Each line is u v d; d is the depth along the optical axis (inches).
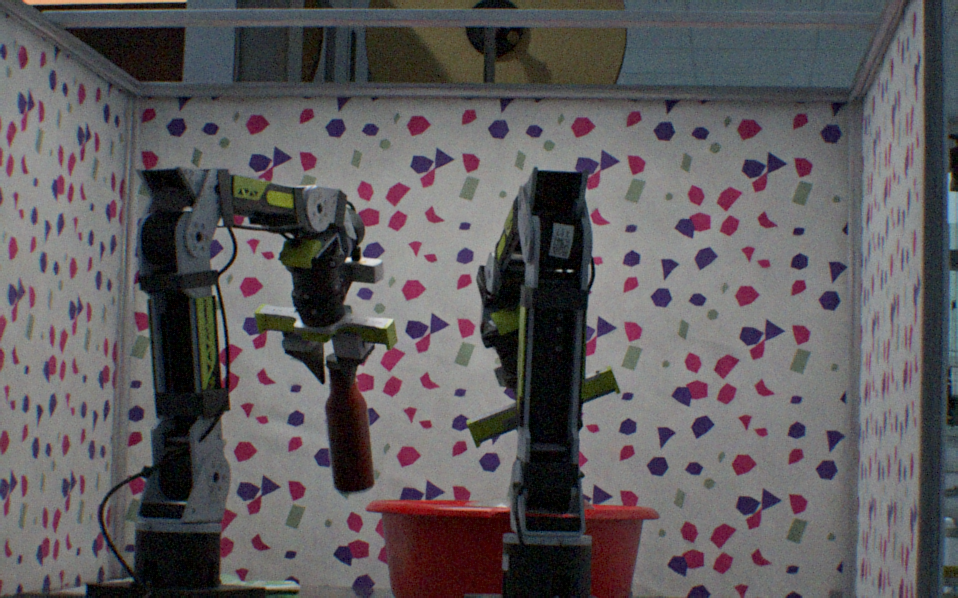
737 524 114.07
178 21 102.31
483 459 115.93
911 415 86.30
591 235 80.69
